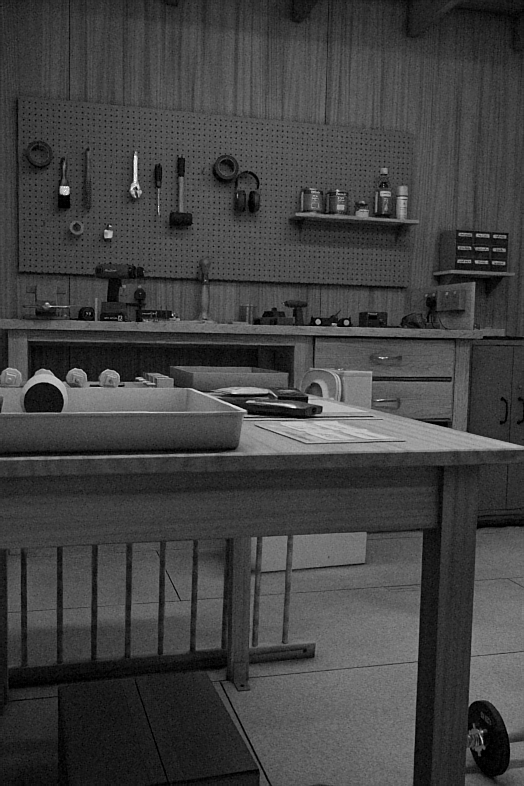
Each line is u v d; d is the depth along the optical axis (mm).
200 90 3637
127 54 3538
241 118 3671
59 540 789
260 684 1927
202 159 3642
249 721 1741
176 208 3631
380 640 2223
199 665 2010
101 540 800
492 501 3660
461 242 3995
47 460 731
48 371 1559
